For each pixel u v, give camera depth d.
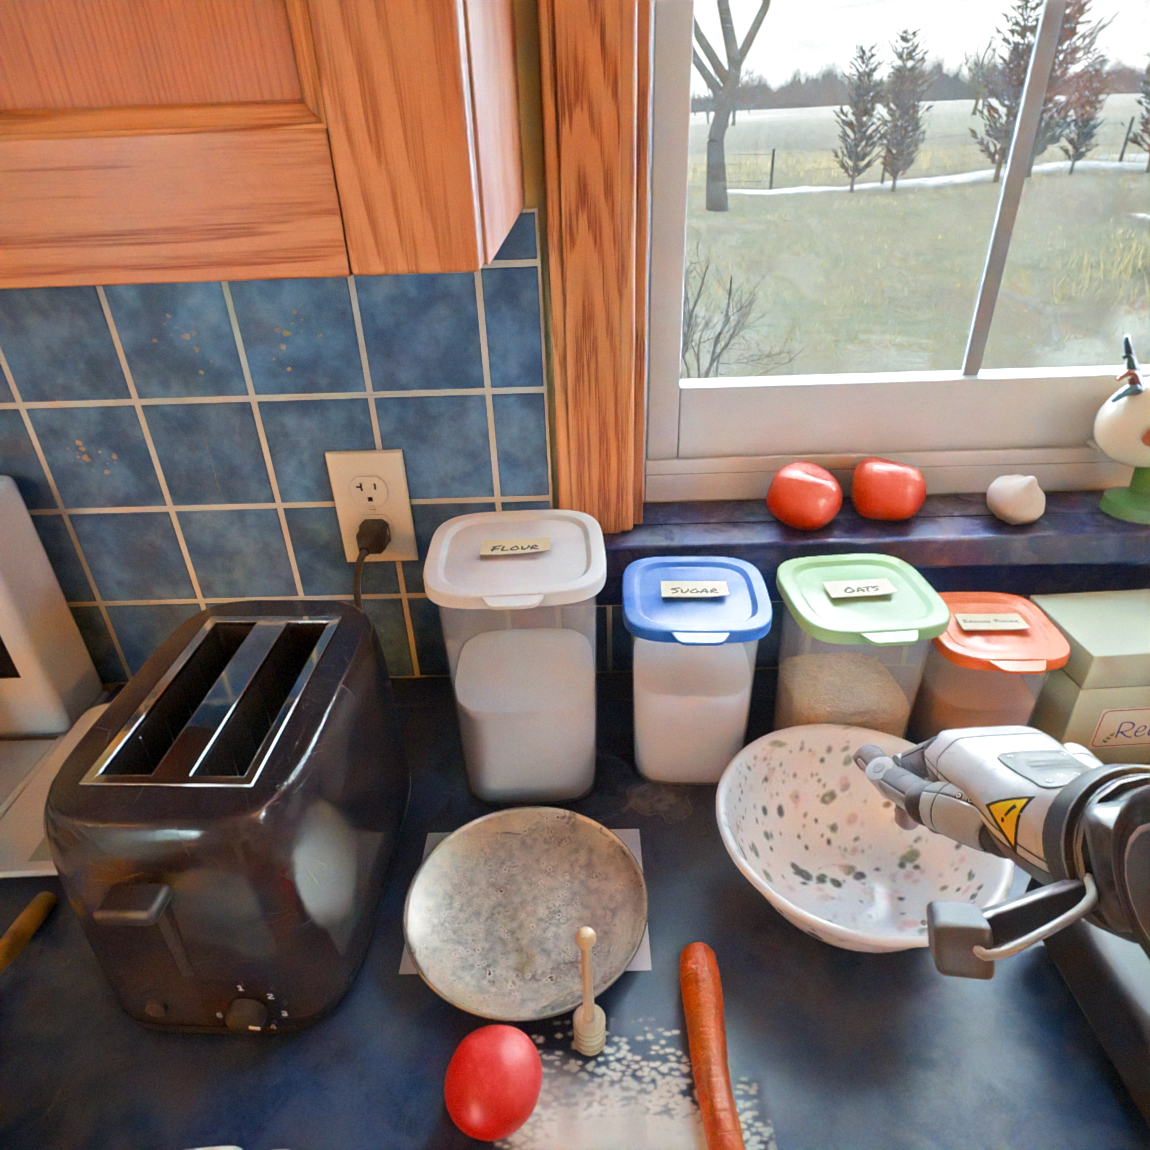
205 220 0.329
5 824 0.657
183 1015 0.501
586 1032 0.485
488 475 0.724
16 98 0.315
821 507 0.709
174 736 0.541
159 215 0.328
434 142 0.314
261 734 0.551
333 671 0.542
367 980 0.547
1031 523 0.731
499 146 0.420
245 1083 0.491
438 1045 0.507
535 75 0.571
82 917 0.464
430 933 0.562
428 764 0.730
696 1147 0.452
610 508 0.728
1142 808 0.244
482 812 0.677
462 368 0.673
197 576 0.780
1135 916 0.253
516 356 0.667
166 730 0.532
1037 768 0.349
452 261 0.336
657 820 0.663
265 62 0.308
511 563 0.602
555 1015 0.499
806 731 0.637
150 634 0.817
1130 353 0.675
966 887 0.545
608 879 0.599
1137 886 0.246
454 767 0.725
